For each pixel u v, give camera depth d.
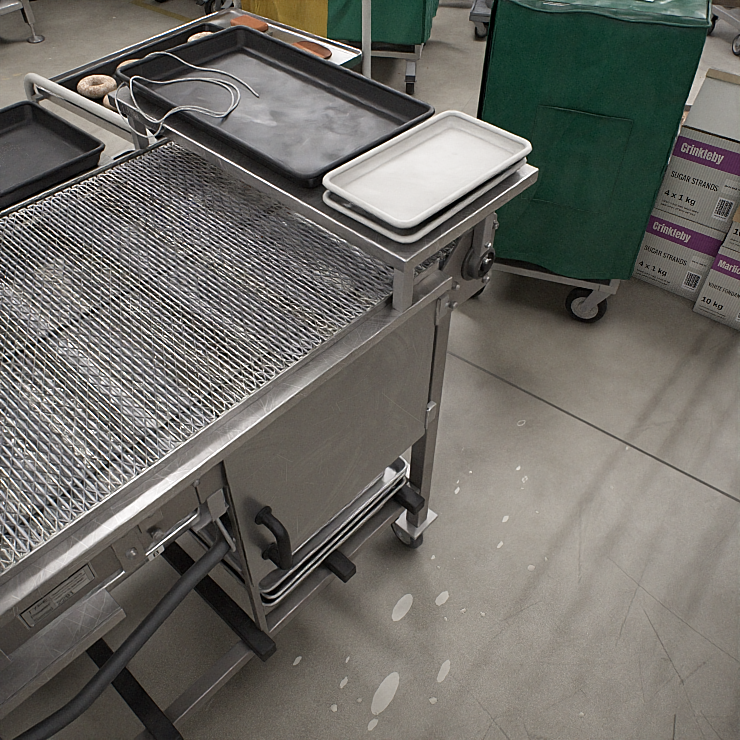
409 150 1.018
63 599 0.779
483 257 1.075
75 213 1.220
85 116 1.643
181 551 1.344
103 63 1.760
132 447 0.817
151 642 1.541
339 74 1.186
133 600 1.607
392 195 0.939
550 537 1.715
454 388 2.049
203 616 1.581
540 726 1.422
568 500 1.787
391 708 1.446
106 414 0.948
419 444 1.380
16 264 1.041
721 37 3.771
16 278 1.019
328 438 1.032
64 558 0.722
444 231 0.922
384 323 0.962
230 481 0.894
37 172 1.253
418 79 3.433
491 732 1.415
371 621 1.572
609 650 1.527
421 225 0.926
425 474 1.446
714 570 1.655
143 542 0.839
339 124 1.113
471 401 2.015
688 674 1.492
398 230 0.918
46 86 1.630
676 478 1.832
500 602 1.602
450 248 1.065
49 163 1.274
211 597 1.280
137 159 1.249
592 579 1.640
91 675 1.493
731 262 2.102
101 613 0.817
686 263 2.246
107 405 0.960
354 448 1.113
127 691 1.168
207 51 1.277
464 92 3.337
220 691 1.470
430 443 1.378
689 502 1.783
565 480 1.829
